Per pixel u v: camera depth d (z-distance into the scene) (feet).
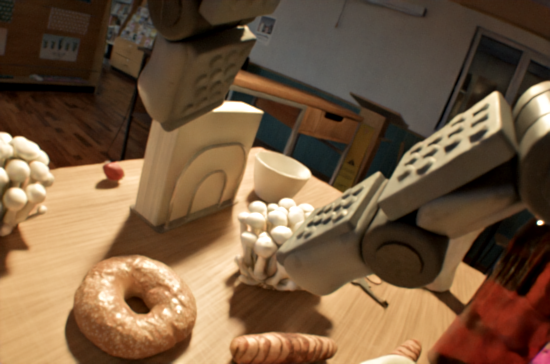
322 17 12.459
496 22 8.997
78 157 7.294
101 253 0.839
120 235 0.944
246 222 0.912
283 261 0.206
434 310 1.148
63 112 9.518
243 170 1.357
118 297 0.636
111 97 12.927
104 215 1.000
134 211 1.071
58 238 0.814
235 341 0.664
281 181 1.463
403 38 10.890
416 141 11.164
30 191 0.677
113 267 0.699
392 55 11.218
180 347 0.667
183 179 1.052
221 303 0.848
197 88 0.195
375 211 0.170
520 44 8.767
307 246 0.185
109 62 19.351
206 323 0.763
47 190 0.985
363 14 11.542
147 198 1.031
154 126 0.964
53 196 0.971
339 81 12.498
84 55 12.013
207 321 0.770
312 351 0.714
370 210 0.170
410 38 10.751
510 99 9.280
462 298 1.307
